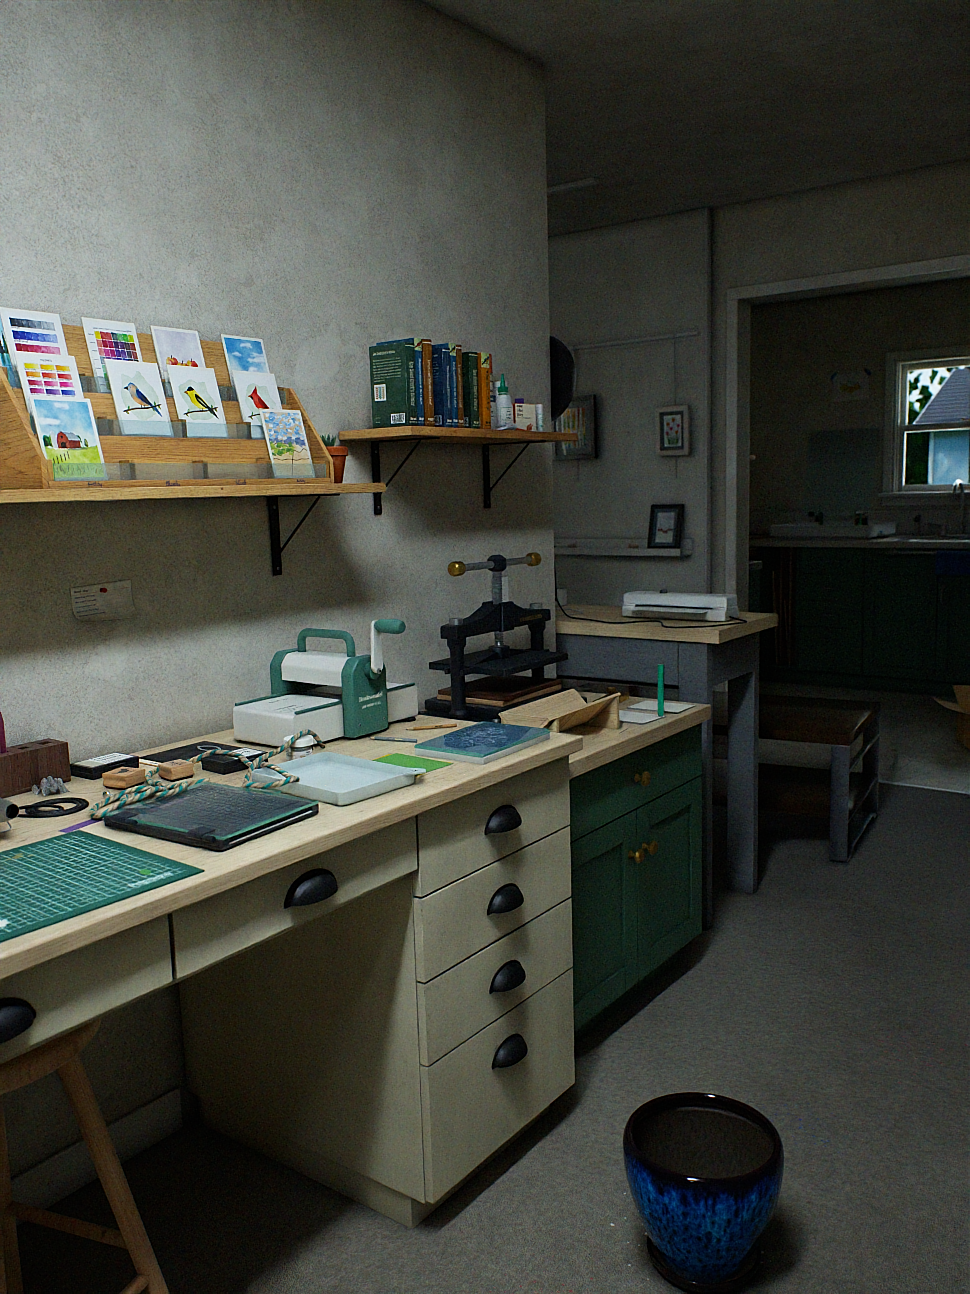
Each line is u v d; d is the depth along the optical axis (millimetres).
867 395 6874
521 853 1992
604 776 2391
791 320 7097
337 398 2454
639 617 3289
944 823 4022
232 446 2027
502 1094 1994
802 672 6833
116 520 2015
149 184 2025
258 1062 2077
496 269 2900
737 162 3976
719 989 2758
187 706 2173
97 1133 1481
